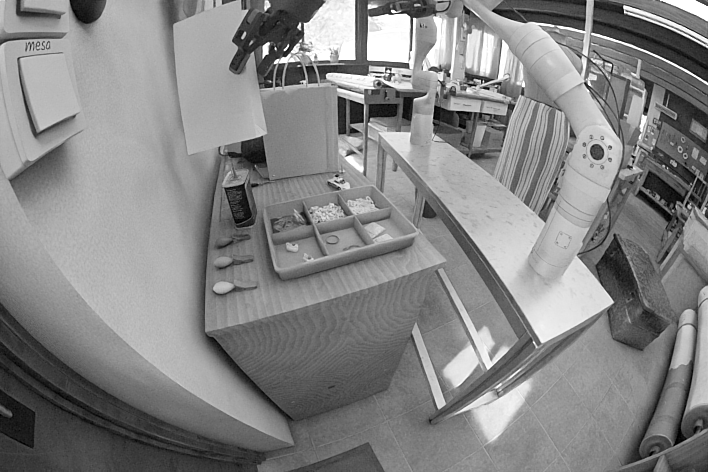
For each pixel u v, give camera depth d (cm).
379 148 118.8
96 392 17.6
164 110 35.7
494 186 74.5
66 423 11.5
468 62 338.1
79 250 12.8
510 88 390.5
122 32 16.0
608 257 126.3
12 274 7.3
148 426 24.8
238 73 29.9
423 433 79.0
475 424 78.9
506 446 68.5
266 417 57.2
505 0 212.2
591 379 80.4
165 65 34.4
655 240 171.0
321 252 44.9
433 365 102.4
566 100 29.9
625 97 104.8
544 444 64.0
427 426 81.2
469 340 99.7
